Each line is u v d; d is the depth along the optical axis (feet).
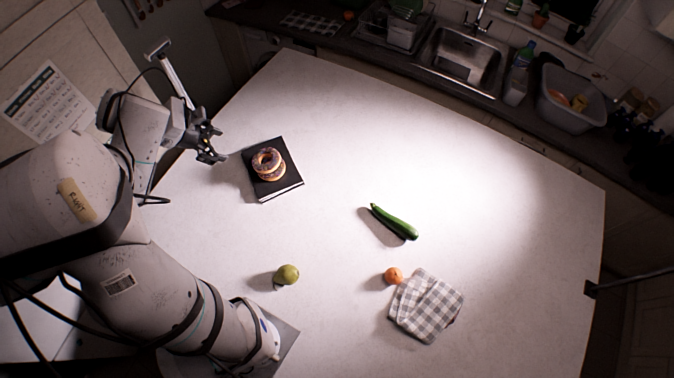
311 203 3.328
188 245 3.097
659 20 2.265
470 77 4.929
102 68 2.460
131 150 1.560
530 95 4.056
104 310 0.683
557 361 2.424
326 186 3.424
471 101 4.053
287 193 3.387
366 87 4.156
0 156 1.813
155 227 3.192
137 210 0.758
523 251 3.016
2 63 1.545
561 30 4.153
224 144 3.719
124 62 2.655
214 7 5.279
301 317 2.765
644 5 2.608
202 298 1.014
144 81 3.025
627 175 3.380
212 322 1.080
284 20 4.855
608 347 4.718
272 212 3.281
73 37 2.010
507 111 3.876
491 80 4.453
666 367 3.267
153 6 4.176
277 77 4.279
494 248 3.047
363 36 4.527
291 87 4.170
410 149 3.653
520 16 4.254
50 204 0.478
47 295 2.629
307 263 3.017
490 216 3.225
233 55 6.283
